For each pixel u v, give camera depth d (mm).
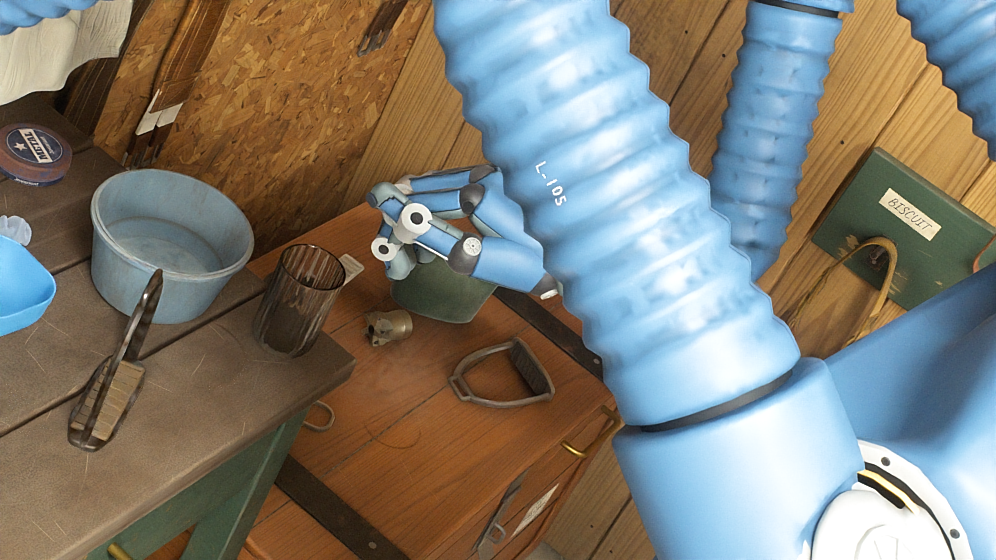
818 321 2364
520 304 2421
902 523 899
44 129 1666
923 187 2186
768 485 842
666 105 881
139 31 1902
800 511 844
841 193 2274
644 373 860
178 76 1994
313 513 1946
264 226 2571
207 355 1552
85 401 1433
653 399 862
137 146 2051
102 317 1534
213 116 2188
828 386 873
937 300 1193
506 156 872
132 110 2006
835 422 867
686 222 861
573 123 850
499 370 2293
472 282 2276
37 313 1458
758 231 1420
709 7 2281
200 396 1508
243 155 2341
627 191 851
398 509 2013
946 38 1329
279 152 2435
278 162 2455
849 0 1387
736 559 850
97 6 1469
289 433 1670
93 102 1868
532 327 2399
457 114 2576
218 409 1505
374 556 1934
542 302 2456
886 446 944
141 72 1965
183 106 2103
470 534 2148
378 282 2331
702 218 869
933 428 959
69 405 1438
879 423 1040
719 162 1426
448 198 1455
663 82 2360
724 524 848
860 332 2263
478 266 1440
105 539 1377
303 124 2440
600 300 862
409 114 2626
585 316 883
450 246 1440
